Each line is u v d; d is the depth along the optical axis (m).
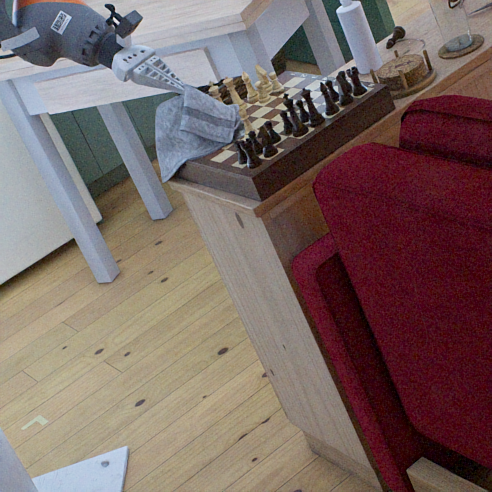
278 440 2.963
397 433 2.481
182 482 2.963
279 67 4.862
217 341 3.449
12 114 3.750
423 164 2.079
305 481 2.798
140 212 4.379
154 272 3.946
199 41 3.369
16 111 3.738
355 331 2.376
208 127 2.495
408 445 2.502
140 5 3.628
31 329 3.924
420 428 2.424
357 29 2.652
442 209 1.943
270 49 3.401
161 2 3.574
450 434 2.329
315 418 2.729
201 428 3.122
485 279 1.921
